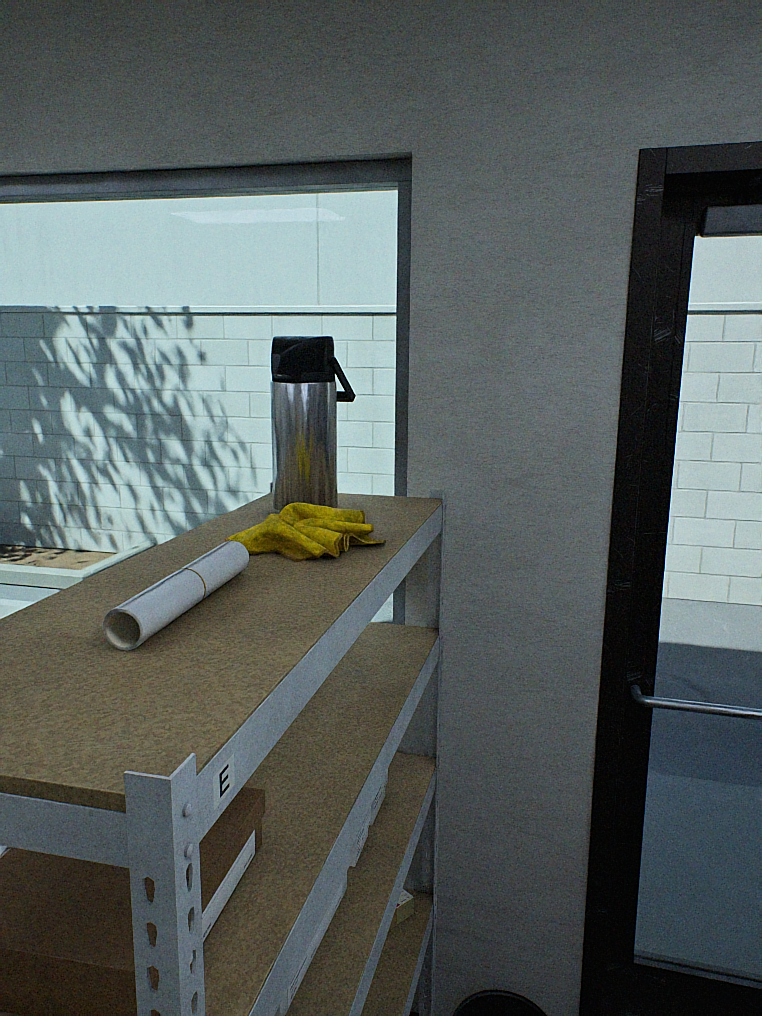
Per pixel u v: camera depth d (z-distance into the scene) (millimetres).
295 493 1484
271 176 1776
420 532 1457
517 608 1773
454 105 1594
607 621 1716
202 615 968
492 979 1983
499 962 1968
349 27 1615
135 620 910
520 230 1610
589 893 1857
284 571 1156
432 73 1593
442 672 1850
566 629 1755
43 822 611
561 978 1934
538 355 1651
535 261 1615
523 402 1678
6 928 764
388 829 1567
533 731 1823
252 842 972
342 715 1354
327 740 1269
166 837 581
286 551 1244
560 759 1820
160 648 864
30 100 1819
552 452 1684
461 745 1876
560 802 1842
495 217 1617
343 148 1666
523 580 1756
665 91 1498
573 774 1820
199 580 986
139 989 617
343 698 1419
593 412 1646
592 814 1816
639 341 1585
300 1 1629
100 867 850
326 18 1623
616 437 1645
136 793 580
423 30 1581
